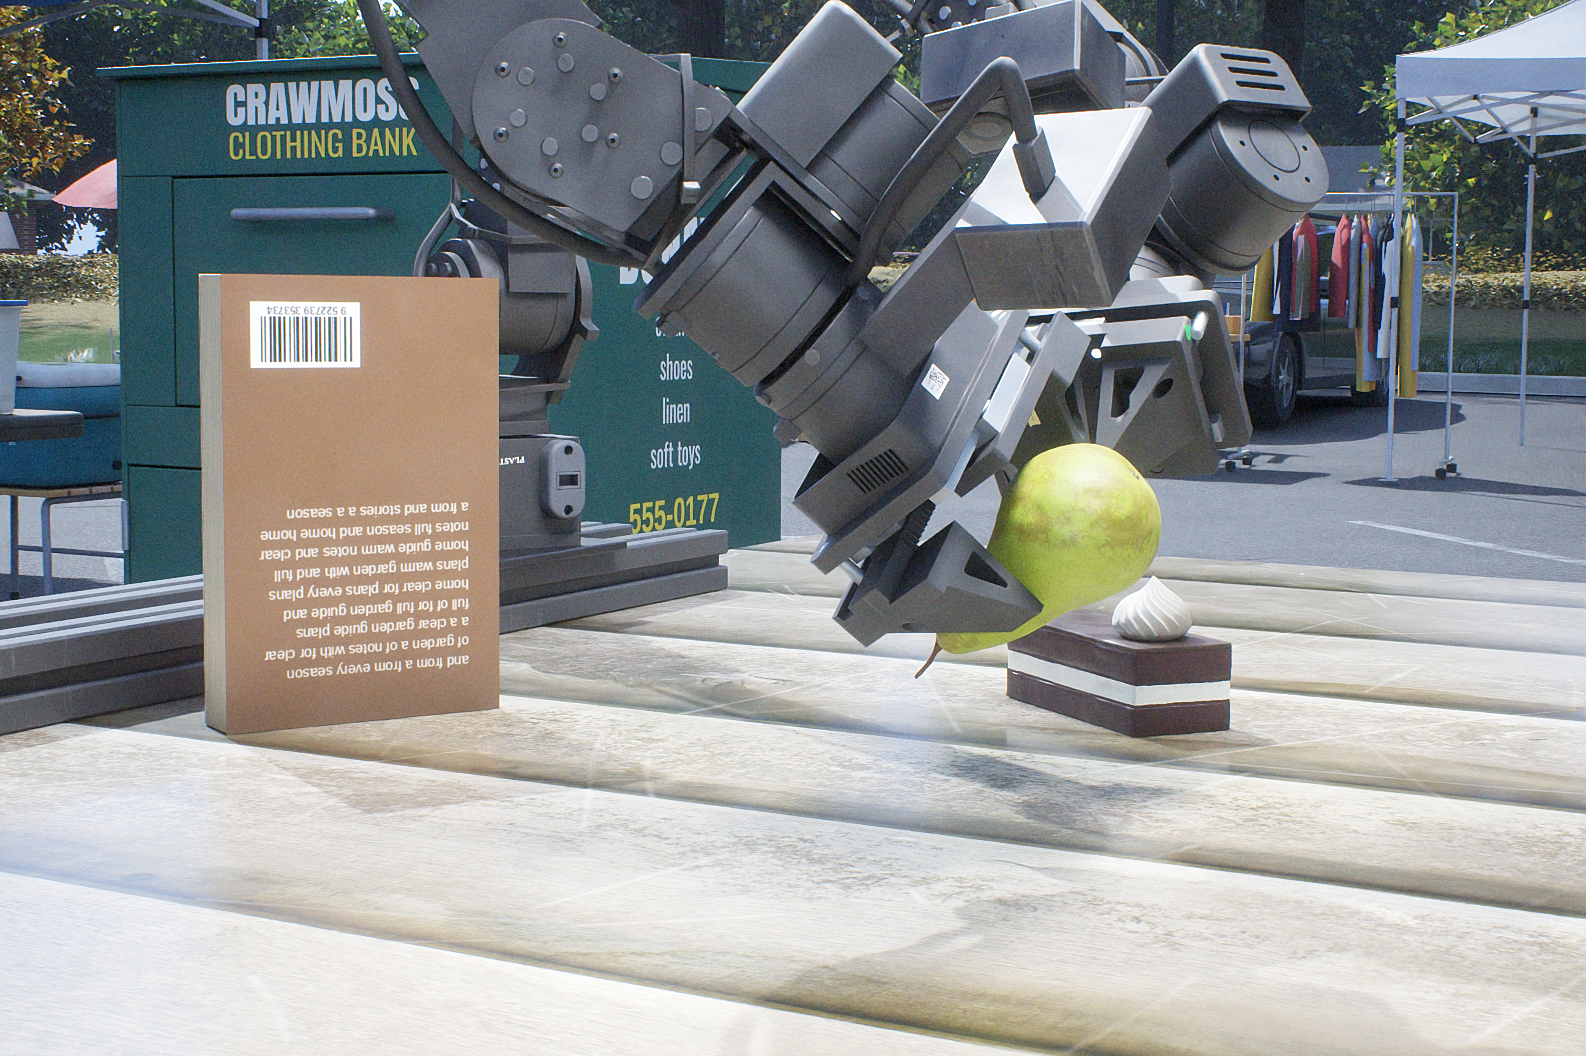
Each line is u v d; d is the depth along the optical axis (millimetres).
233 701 1047
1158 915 754
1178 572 1727
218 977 675
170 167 3730
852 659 1289
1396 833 876
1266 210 921
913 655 1306
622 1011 646
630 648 1321
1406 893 786
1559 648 1359
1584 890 793
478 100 775
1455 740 1066
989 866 817
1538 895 785
